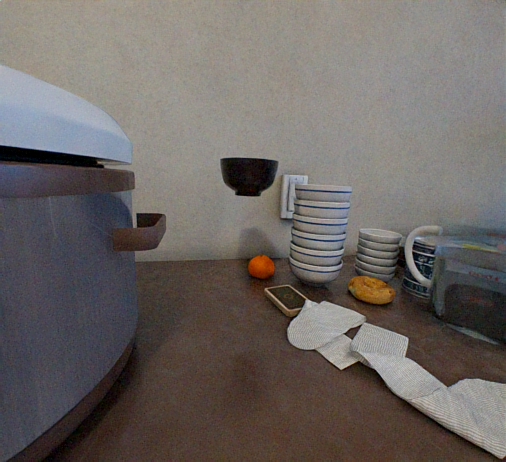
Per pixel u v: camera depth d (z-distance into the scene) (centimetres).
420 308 43.9
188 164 59.8
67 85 51.1
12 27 47.3
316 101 63.4
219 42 55.7
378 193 73.3
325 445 20.2
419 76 68.3
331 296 47.2
